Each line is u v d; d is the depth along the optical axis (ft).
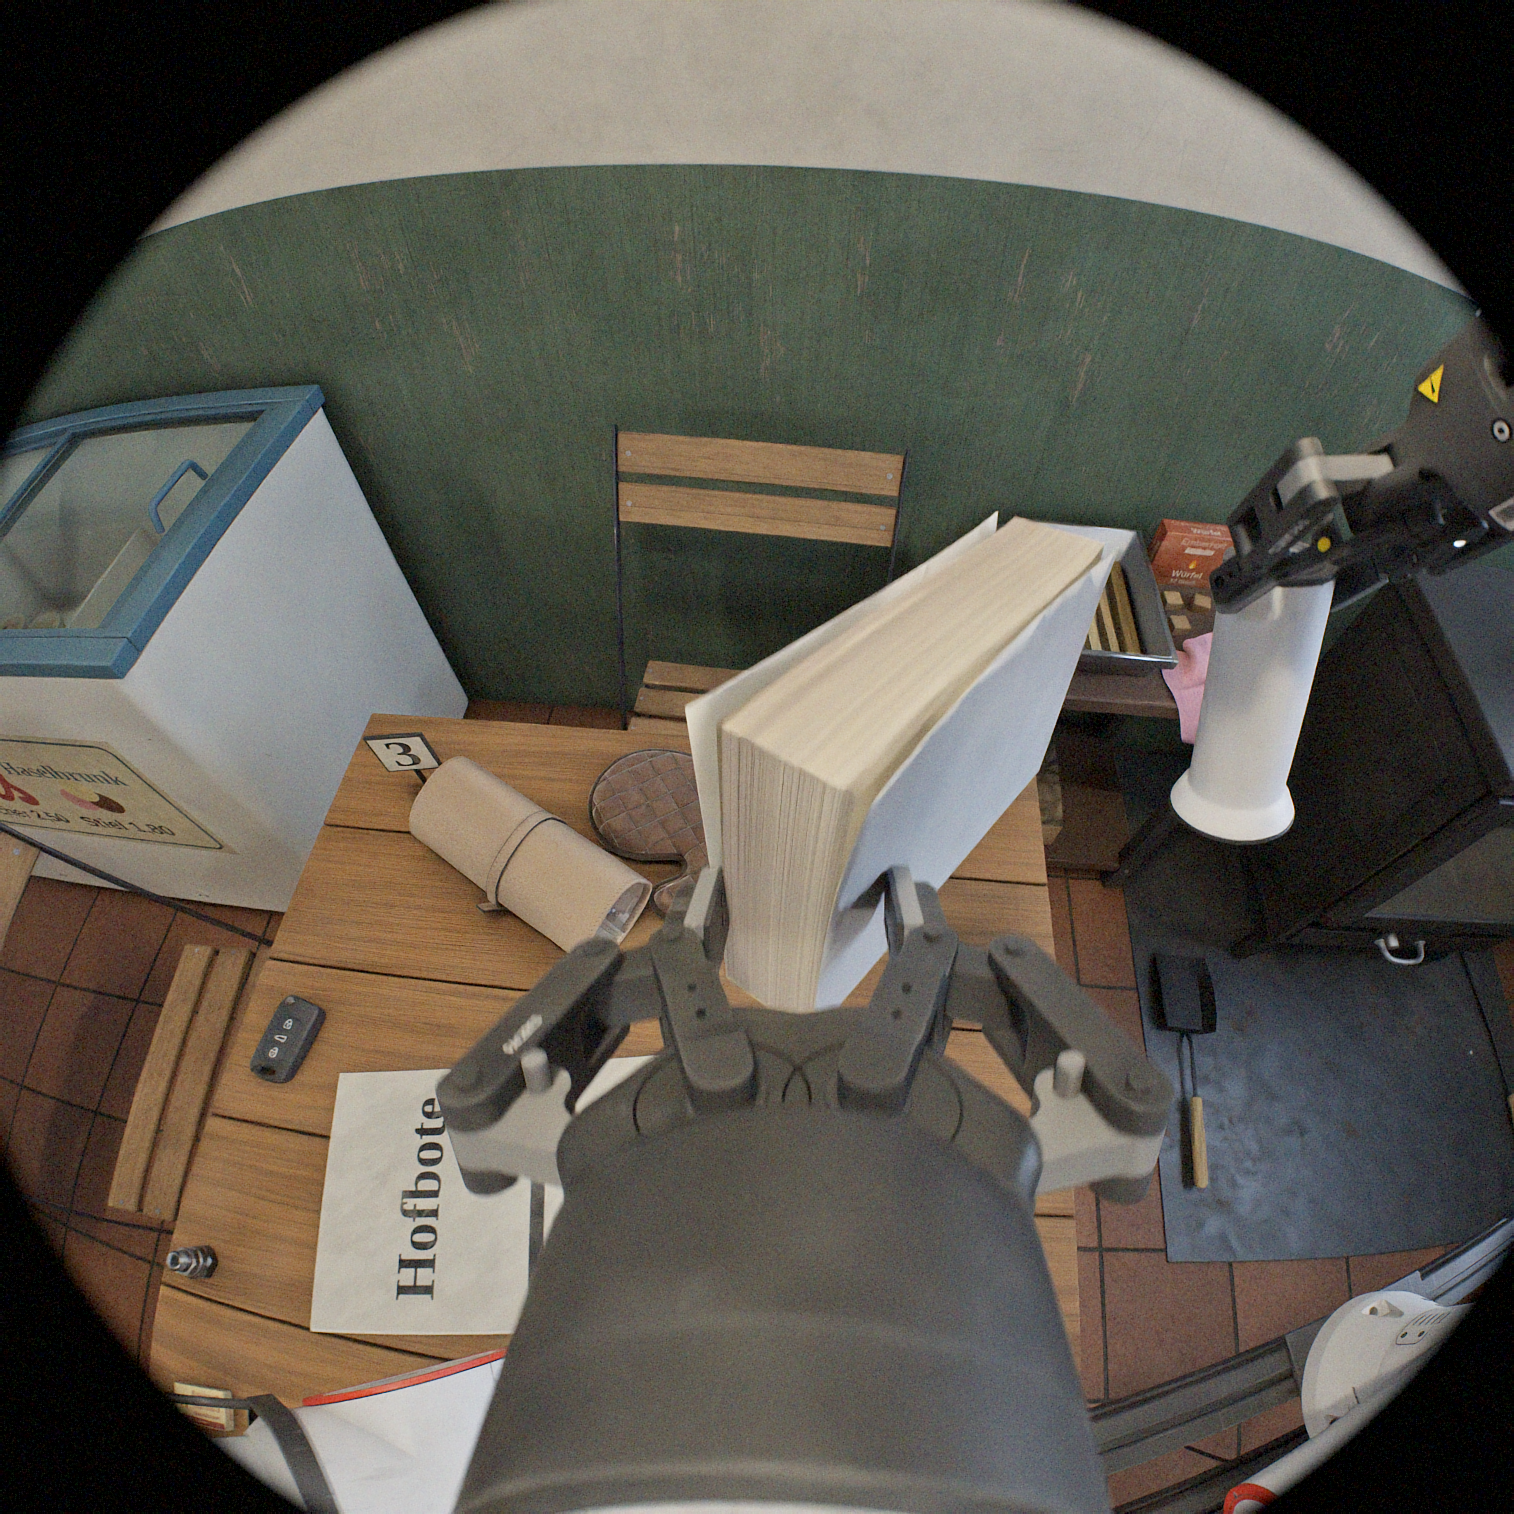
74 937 4.763
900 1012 0.471
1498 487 0.638
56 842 4.152
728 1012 0.474
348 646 4.067
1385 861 3.407
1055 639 0.826
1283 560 0.924
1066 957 4.834
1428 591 3.175
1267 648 1.086
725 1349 0.210
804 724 0.587
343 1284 1.759
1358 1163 4.104
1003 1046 0.553
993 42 2.204
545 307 3.230
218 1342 1.661
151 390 3.583
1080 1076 0.441
